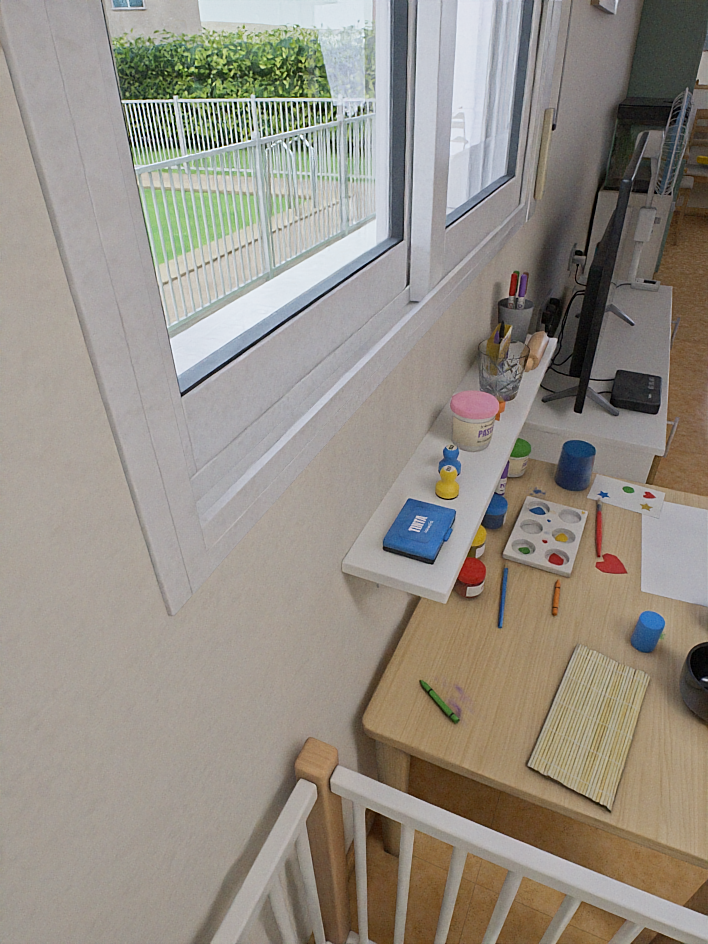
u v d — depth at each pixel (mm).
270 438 547
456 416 862
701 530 1204
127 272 298
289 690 646
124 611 362
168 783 456
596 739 840
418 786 1290
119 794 399
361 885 810
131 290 303
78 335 284
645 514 1248
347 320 664
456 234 859
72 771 350
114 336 300
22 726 306
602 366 1865
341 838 778
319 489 595
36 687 309
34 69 227
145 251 366
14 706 298
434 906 1101
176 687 436
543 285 1819
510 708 892
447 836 609
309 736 746
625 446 1521
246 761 584
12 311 249
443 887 1127
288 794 724
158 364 335
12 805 311
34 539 287
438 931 791
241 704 544
